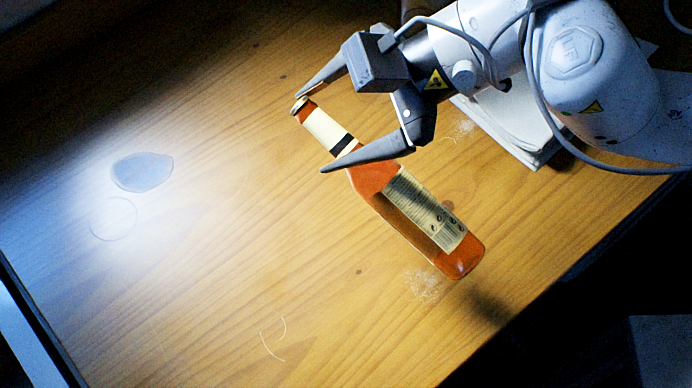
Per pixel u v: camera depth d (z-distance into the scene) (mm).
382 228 773
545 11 491
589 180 801
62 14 824
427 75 563
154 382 697
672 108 526
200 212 780
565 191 795
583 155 475
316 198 789
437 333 720
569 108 468
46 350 726
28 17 817
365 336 718
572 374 1116
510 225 775
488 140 824
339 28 898
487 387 1583
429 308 732
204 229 771
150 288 740
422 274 749
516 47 527
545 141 782
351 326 723
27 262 752
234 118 836
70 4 823
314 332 720
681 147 519
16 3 791
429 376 701
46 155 812
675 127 523
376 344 715
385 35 527
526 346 1109
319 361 707
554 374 1204
